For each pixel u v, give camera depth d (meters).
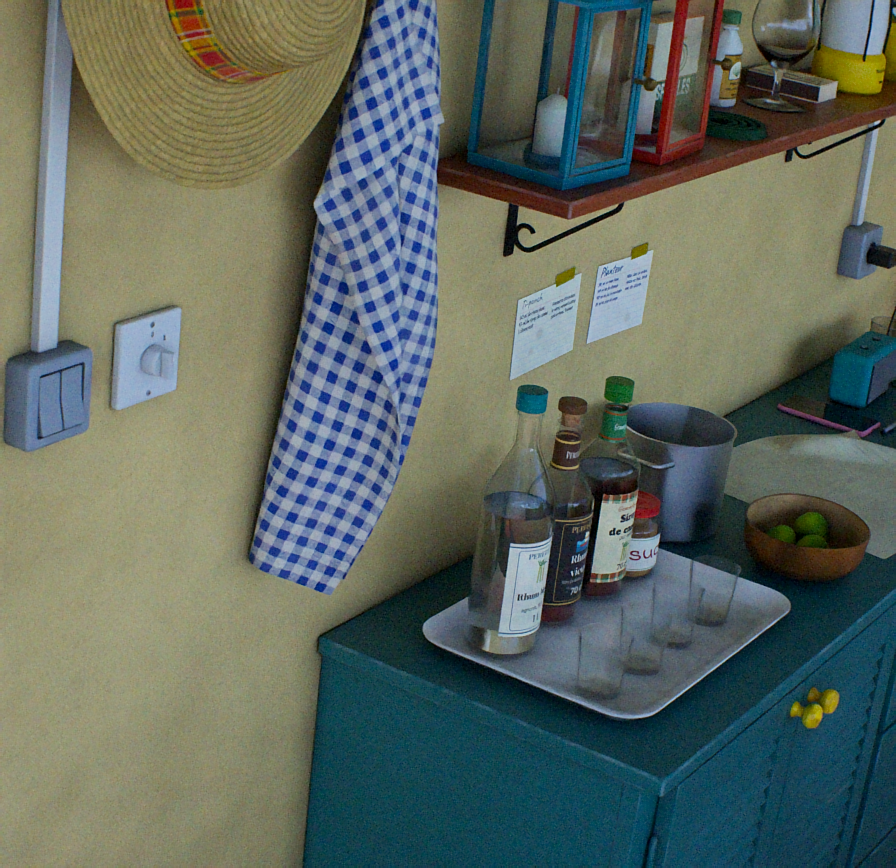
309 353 2.082
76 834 2.056
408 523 2.434
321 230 2.054
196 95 1.753
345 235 2.020
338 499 2.131
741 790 2.368
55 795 2.007
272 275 2.058
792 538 2.635
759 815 2.458
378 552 2.396
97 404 1.888
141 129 1.705
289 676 2.312
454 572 2.528
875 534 2.772
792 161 3.083
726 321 3.048
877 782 2.866
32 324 1.777
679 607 2.496
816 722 2.406
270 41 1.688
